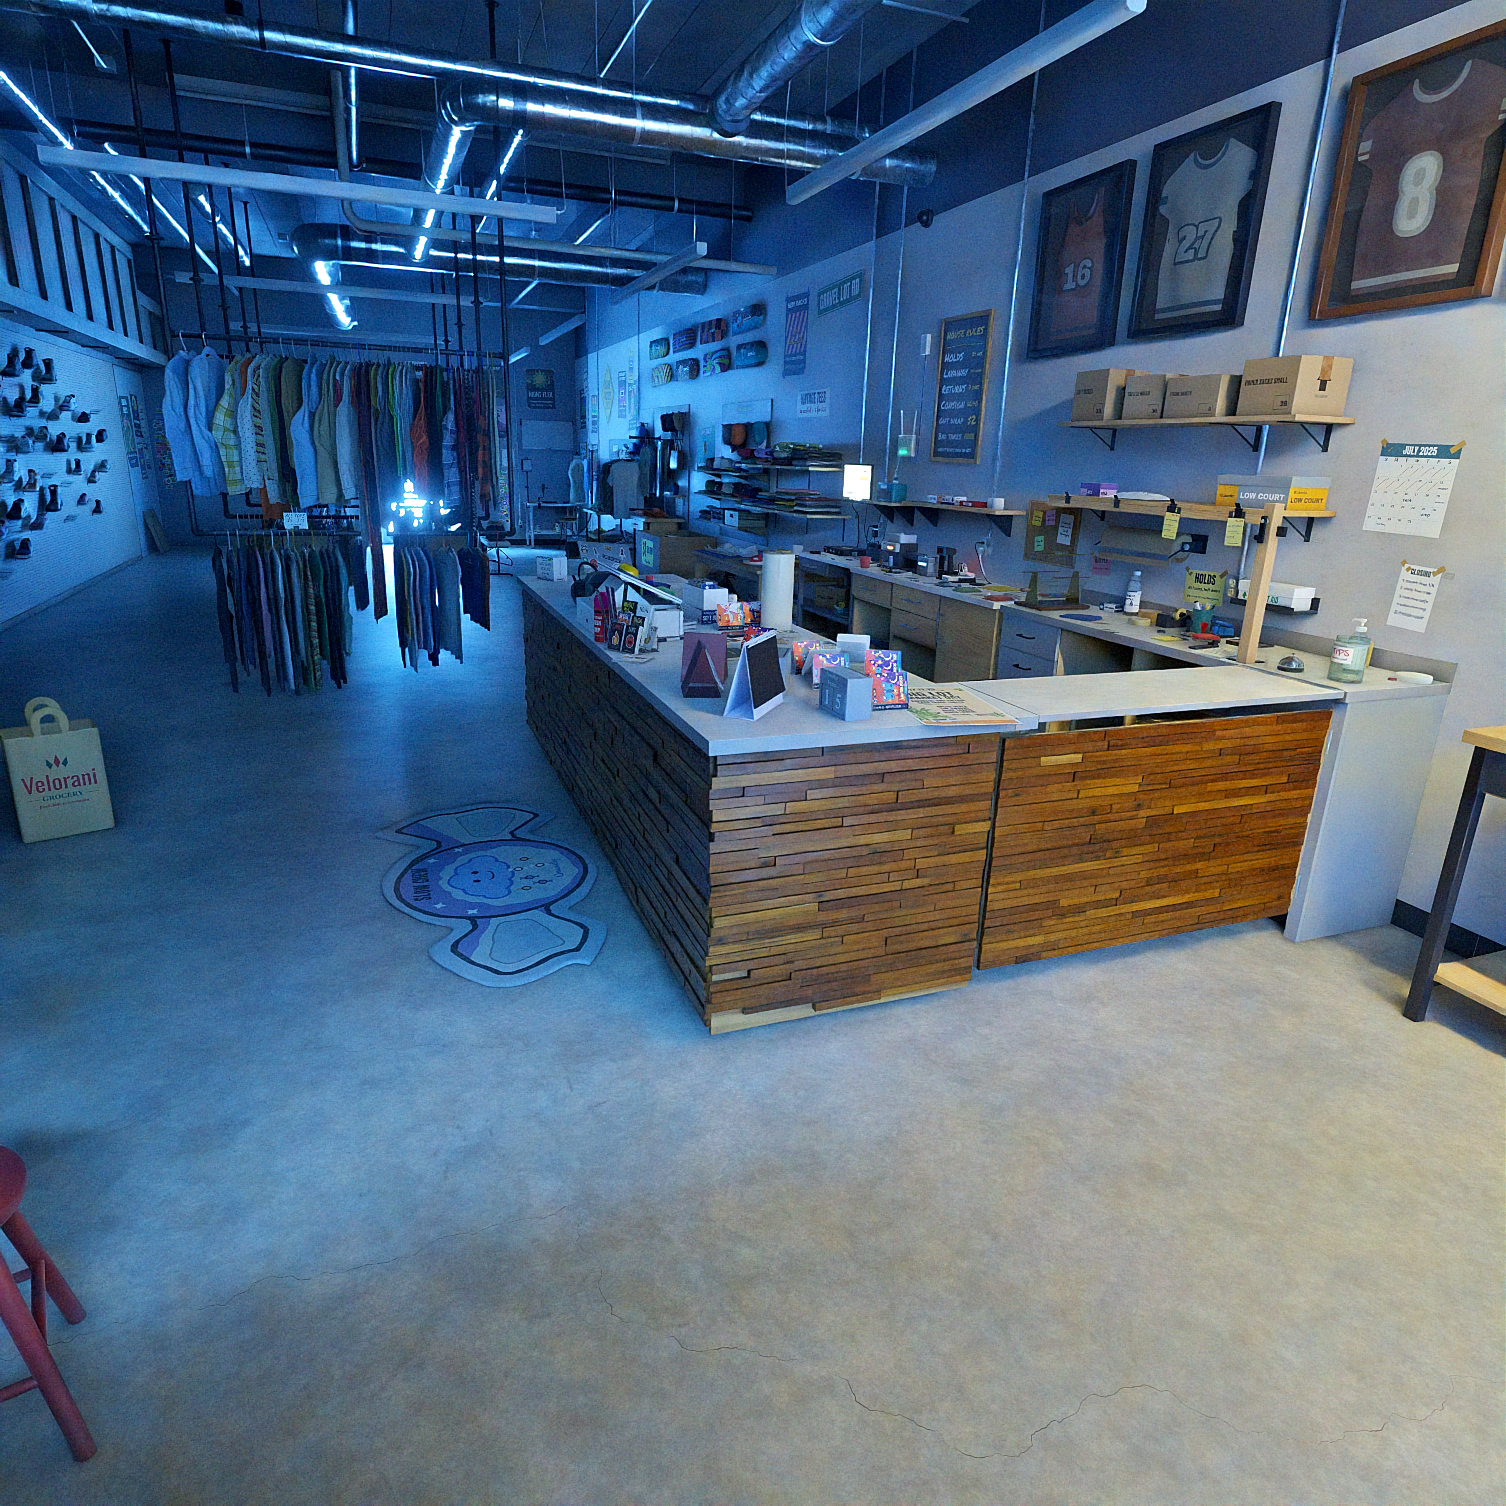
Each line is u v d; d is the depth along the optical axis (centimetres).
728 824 241.4
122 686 626.4
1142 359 440.7
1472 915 324.0
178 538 1459.0
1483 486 310.3
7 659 690.8
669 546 982.2
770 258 820.0
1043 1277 192.8
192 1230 197.6
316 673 602.7
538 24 576.8
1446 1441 162.6
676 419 1054.1
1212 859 310.1
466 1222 201.9
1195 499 418.7
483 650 774.4
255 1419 159.8
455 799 444.4
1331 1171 224.8
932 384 603.7
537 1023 272.8
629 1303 183.9
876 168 570.6
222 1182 210.6
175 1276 186.6
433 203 516.4
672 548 983.9
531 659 506.3
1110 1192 216.1
